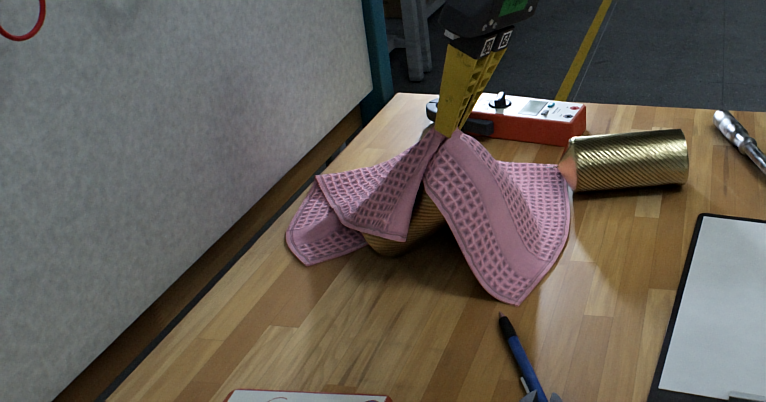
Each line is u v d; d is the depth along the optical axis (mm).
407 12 3437
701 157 1054
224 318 757
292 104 973
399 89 3510
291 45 962
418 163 792
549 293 793
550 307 773
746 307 768
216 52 818
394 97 1228
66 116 631
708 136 1110
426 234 818
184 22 766
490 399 665
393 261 841
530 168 1005
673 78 3635
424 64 3656
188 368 697
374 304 777
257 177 906
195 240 802
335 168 1024
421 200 792
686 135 1113
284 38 946
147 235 732
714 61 3830
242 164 875
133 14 698
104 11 664
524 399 636
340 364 702
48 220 620
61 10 621
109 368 738
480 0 679
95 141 663
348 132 1200
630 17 4438
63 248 636
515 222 830
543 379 686
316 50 1024
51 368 631
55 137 622
